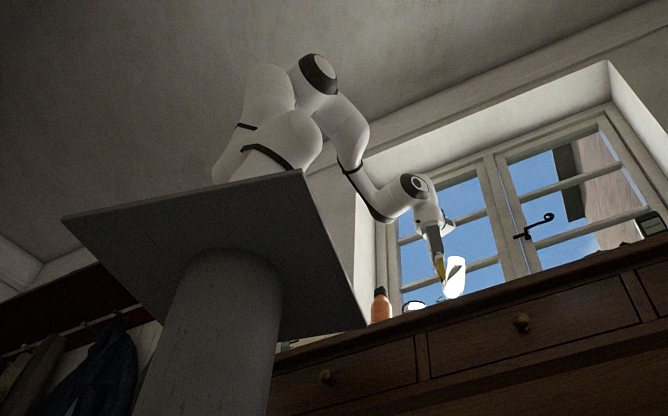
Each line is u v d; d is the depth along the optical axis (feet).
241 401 1.843
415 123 6.922
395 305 5.904
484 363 2.533
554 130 6.684
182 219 2.133
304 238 2.256
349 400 2.746
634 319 2.343
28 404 6.129
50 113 7.268
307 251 2.320
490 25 6.665
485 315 2.719
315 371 2.982
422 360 2.709
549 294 2.638
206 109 7.355
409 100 7.422
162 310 2.588
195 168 8.122
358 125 4.211
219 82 7.056
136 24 6.416
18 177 8.066
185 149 7.845
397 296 5.985
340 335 2.982
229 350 1.924
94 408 5.470
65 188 8.278
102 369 5.867
